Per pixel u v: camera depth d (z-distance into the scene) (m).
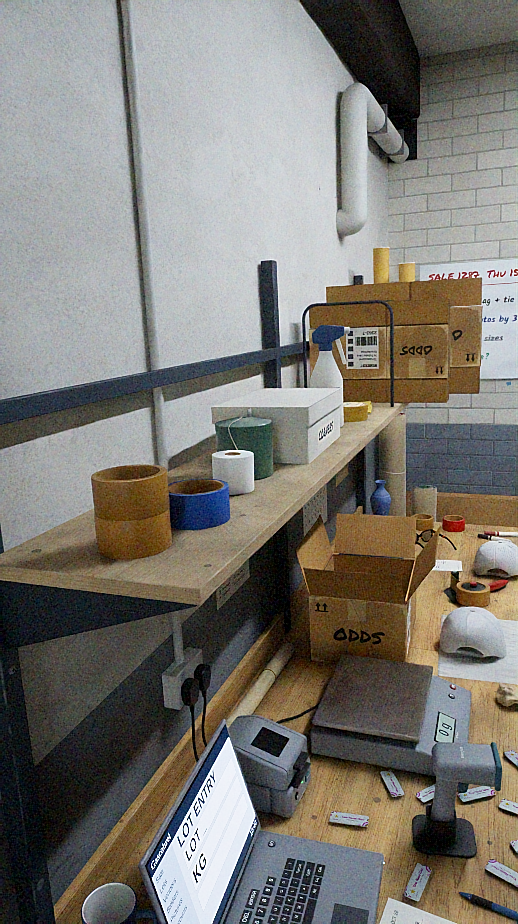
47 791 1.006
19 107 0.900
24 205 0.916
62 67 0.981
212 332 1.501
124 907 1.015
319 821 1.239
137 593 0.728
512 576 2.301
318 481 1.119
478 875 1.105
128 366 1.178
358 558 2.038
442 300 1.876
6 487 0.901
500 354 3.425
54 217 0.976
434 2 2.677
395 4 2.590
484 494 3.581
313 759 1.411
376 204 3.187
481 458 3.587
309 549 1.856
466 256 3.392
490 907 1.039
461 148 3.292
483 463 3.589
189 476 1.189
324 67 2.275
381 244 3.339
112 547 0.792
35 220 0.938
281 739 1.300
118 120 1.122
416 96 3.176
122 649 1.191
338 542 2.068
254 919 1.023
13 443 0.911
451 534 2.750
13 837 0.909
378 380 1.990
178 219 1.333
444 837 1.162
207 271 1.466
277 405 1.254
